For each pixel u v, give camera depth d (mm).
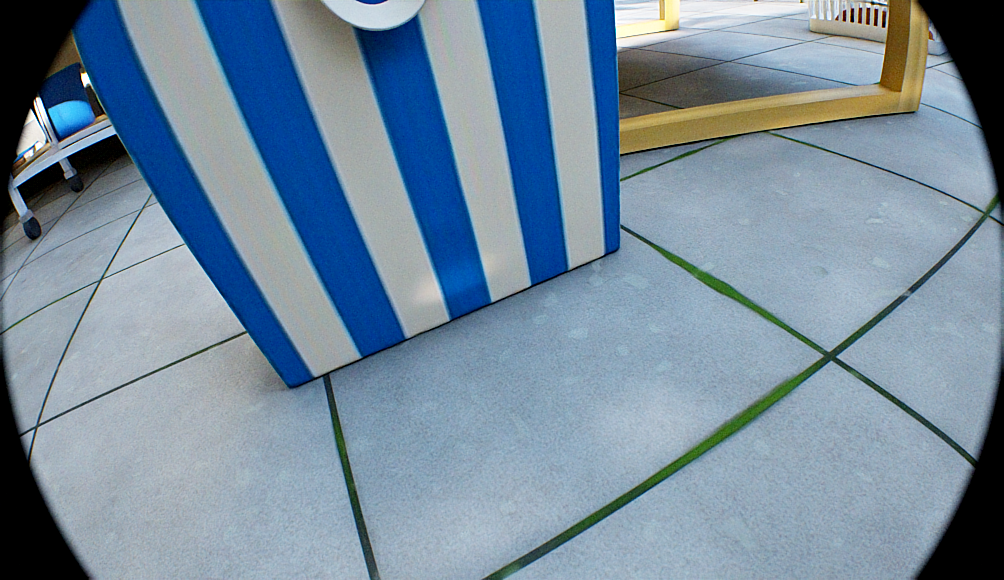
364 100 337
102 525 332
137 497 354
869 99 710
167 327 572
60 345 591
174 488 358
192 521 330
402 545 295
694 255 497
